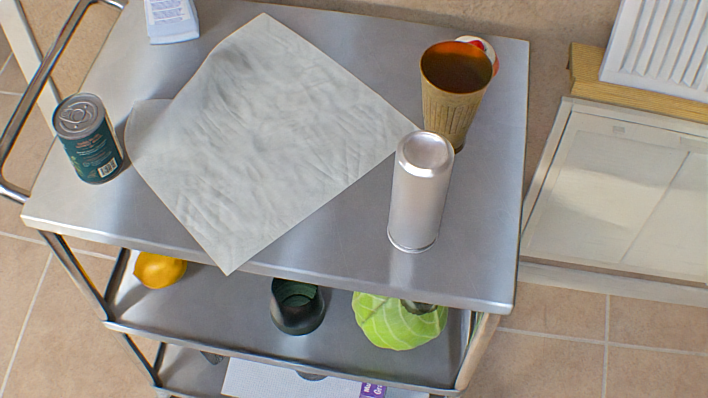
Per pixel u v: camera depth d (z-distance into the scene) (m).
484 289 0.789
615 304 1.694
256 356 1.090
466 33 1.004
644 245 1.493
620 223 1.446
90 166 0.826
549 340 1.646
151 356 1.620
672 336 1.642
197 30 0.993
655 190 1.326
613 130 1.188
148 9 0.938
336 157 0.883
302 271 0.801
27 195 0.850
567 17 1.034
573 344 1.639
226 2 1.038
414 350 1.118
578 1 1.002
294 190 0.857
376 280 0.795
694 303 1.670
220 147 0.891
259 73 0.957
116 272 1.179
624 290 1.675
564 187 1.377
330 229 0.830
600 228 1.472
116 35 1.004
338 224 0.834
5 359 1.598
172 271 1.122
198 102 0.900
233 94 0.930
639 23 0.944
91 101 0.808
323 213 0.841
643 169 1.278
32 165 1.914
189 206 0.844
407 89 0.945
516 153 0.890
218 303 1.160
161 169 0.873
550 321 1.673
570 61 1.058
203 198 0.850
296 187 0.859
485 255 0.812
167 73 0.961
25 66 1.363
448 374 1.096
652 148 1.225
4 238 1.784
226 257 0.808
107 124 0.808
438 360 1.109
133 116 0.919
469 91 0.852
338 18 1.018
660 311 1.680
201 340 1.124
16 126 0.881
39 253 1.762
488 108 0.929
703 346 1.623
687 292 1.629
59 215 0.837
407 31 1.004
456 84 0.858
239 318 1.146
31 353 1.610
